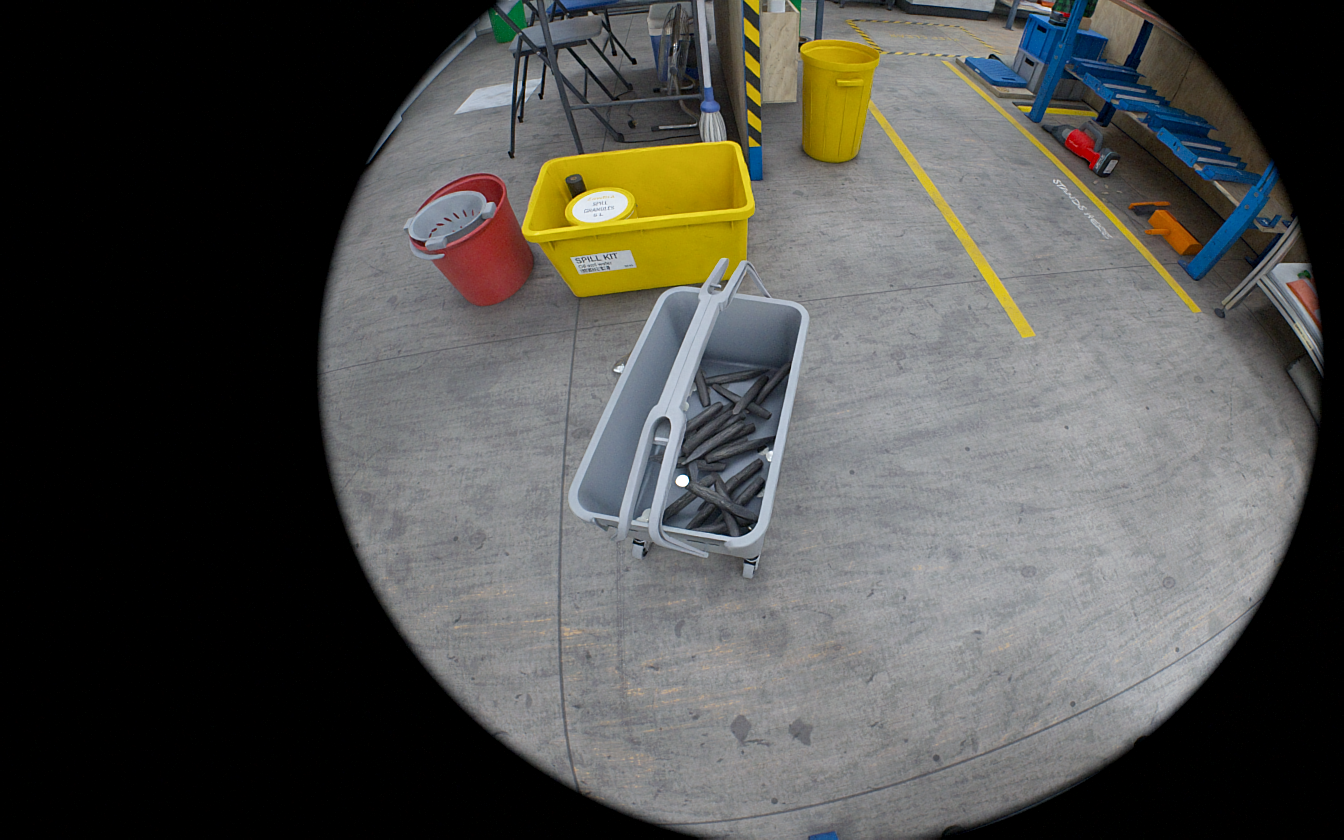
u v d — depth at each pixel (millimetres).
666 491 548
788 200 1616
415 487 897
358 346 1105
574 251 1106
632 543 836
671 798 624
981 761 691
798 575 875
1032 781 663
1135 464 1072
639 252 1166
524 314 1216
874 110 2136
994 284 1426
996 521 967
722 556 885
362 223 1441
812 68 1488
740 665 771
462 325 1178
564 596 810
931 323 1304
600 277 1211
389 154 1764
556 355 1142
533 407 1047
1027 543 941
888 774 676
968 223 1616
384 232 1407
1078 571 908
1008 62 2668
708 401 965
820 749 697
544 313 1223
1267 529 973
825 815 628
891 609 848
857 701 748
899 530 942
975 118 2190
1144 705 739
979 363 1228
